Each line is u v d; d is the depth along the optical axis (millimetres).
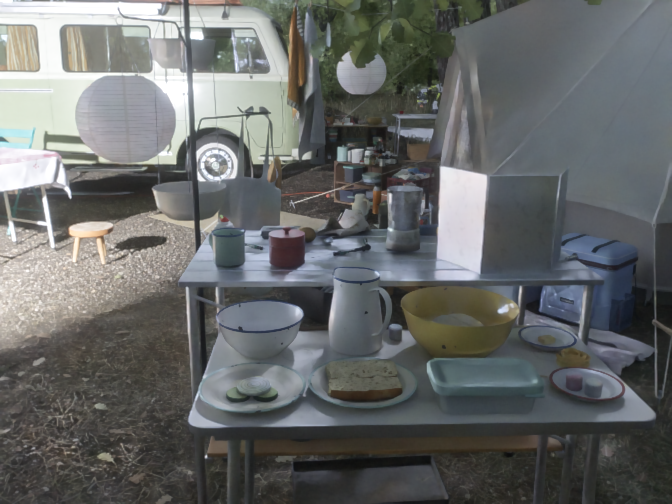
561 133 4159
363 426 1053
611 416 1085
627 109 4021
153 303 3574
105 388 2598
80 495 1935
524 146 4235
